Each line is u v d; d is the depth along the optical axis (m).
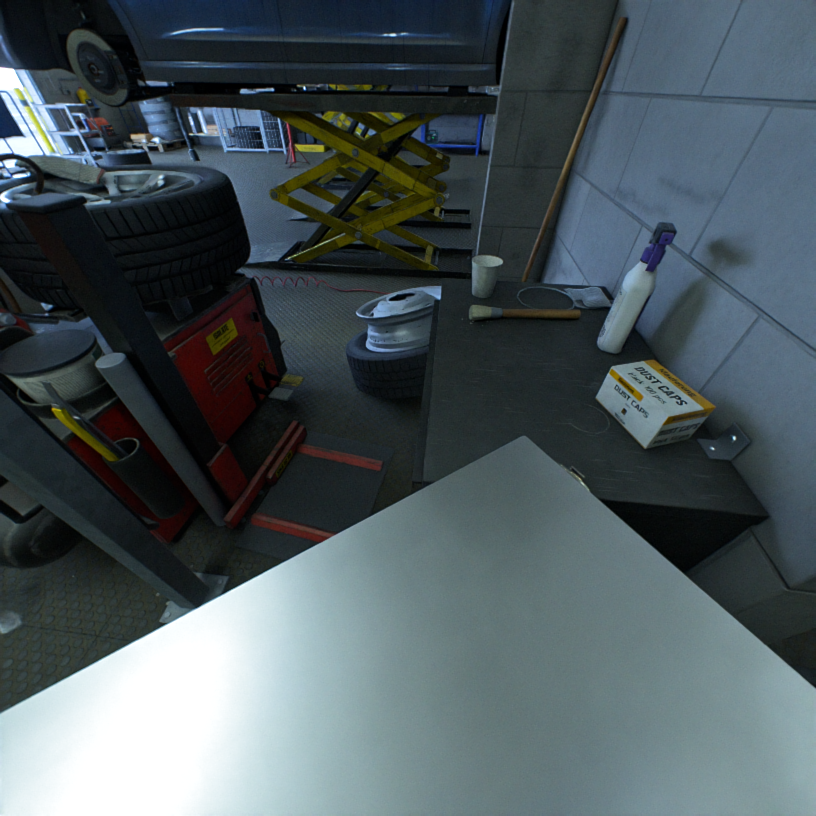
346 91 3.082
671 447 0.553
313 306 2.405
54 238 0.606
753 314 0.520
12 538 0.829
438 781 0.163
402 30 1.893
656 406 0.515
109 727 0.176
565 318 0.843
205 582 1.067
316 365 1.903
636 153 0.894
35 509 0.631
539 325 0.831
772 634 0.544
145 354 0.788
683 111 0.723
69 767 0.166
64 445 0.622
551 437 0.566
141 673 0.192
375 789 0.161
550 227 1.530
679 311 0.681
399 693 0.186
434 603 0.219
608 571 0.234
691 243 0.664
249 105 2.164
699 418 0.524
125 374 0.759
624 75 0.998
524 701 0.184
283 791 0.161
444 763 0.168
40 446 0.565
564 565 0.237
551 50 1.171
